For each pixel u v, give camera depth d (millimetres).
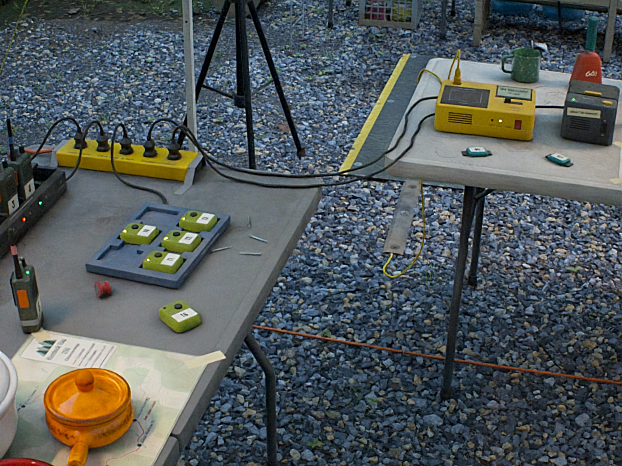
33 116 4454
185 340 1713
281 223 2076
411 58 5128
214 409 2706
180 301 1780
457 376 2837
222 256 1958
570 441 2582
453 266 3359
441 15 5827
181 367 1644
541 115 2606
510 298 3189
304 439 2584
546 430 2625
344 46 5304
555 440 2594
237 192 2195
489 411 2703
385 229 3564
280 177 2261
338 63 5071
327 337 3004
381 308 3139
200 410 1584
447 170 2327
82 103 4604
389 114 4468
